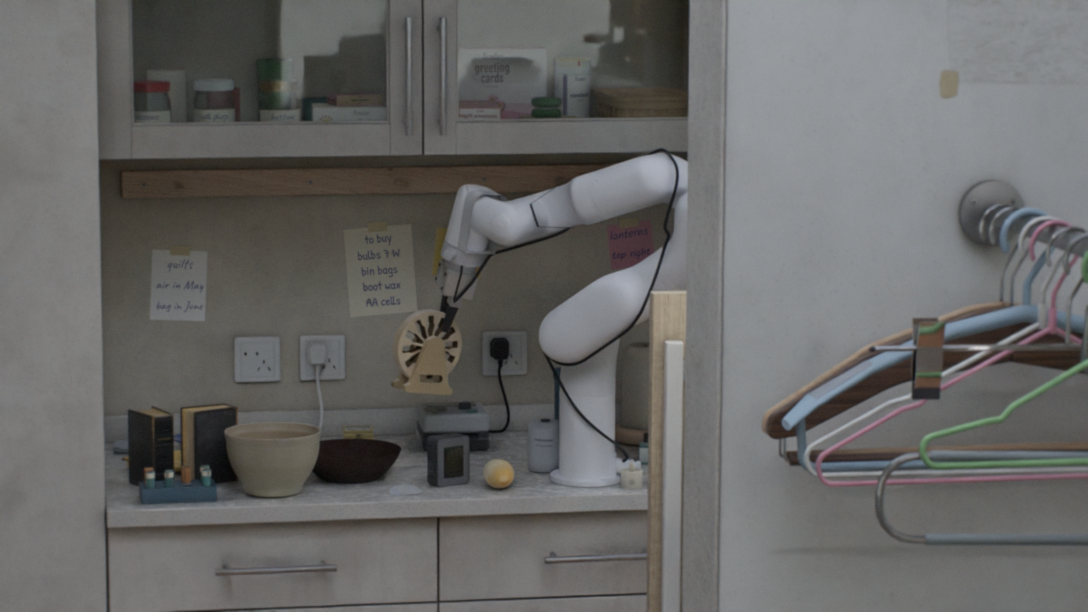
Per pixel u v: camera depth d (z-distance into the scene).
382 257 5.219
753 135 2.492
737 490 2.540
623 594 4.832
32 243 4.566
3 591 4.645
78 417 4.621
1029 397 2.254
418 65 4.805
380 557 4.741
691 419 2.621
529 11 5.186
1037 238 2.394
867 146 2.510
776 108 2.491
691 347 2.614
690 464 2.629
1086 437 2.587
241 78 5.119
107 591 4.719
